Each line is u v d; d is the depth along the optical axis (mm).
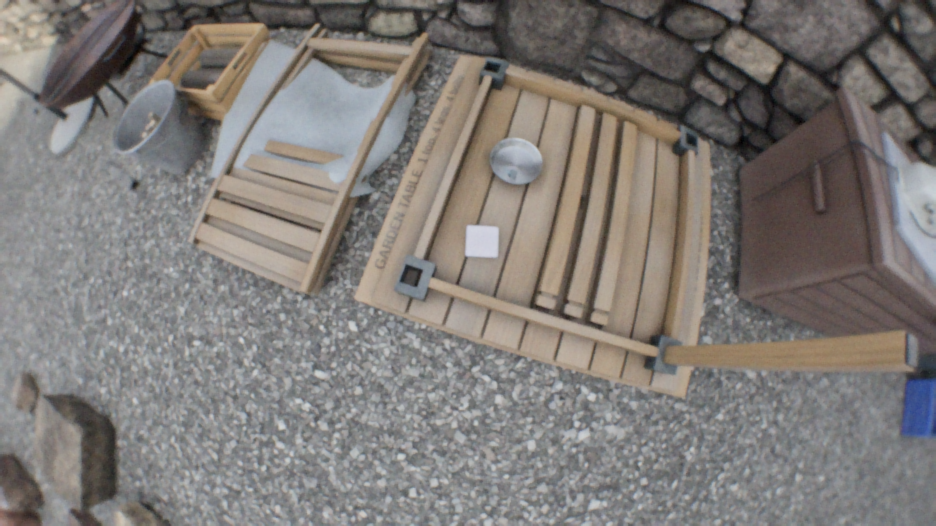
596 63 970
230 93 922
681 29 711
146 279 883
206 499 708
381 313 871
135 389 783
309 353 841
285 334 852
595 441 780
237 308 867
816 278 553
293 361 834
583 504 730
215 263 900
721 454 749
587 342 822
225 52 960
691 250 886
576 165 901
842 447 702
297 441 770
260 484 731
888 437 676
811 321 756
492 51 1076
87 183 995
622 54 913
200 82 948
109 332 830
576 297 807
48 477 517
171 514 674
